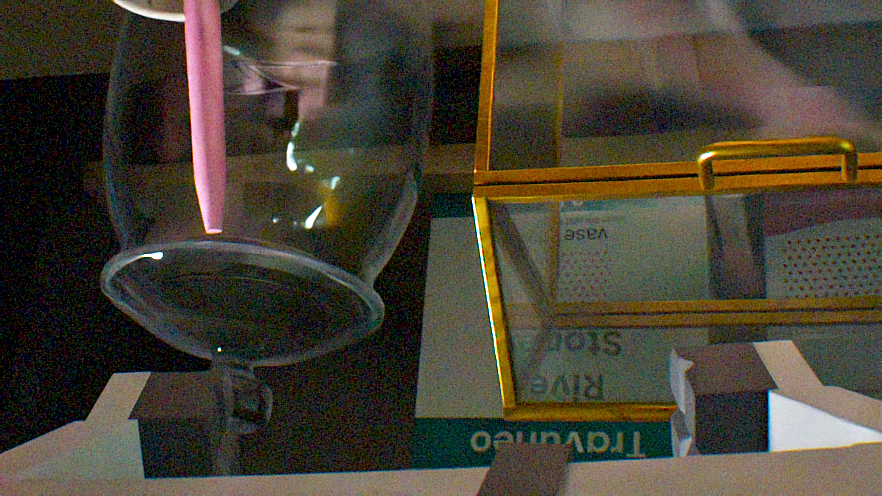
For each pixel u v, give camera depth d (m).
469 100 0.915
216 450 0.159
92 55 0.772
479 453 0.679
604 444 0.659
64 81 0.940
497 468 0.114
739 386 0.150
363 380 0.964
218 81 0.528
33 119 0.899
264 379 0.989
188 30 0.535
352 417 0.952
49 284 0.781
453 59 0.871
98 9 0.726
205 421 0.155
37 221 0.894
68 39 0.759
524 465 0.114
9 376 0.849
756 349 0.160
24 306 0.872
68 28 0.748
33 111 0.899
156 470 0.157
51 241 0.796
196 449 0.156
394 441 0.934
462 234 0.744
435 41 0.716
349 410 0.956
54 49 0.771
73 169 0.818
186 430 0.156
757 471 0.112
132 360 0.860
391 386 0.955
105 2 0.719
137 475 0.156
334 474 0.121
